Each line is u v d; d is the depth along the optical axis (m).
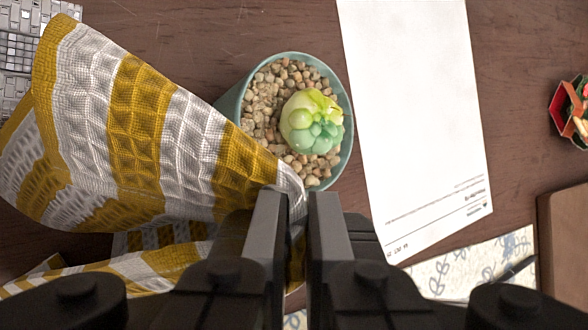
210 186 0.107
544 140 0.639
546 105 0.644
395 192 0.438
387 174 0.431
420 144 0.462
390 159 0.434
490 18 0.551
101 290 0.057
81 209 0.163
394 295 0.058
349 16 0.401
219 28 0.322
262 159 0.099
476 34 0.531
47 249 0.254
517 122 0.590
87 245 0.267
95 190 0.122
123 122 0.102
